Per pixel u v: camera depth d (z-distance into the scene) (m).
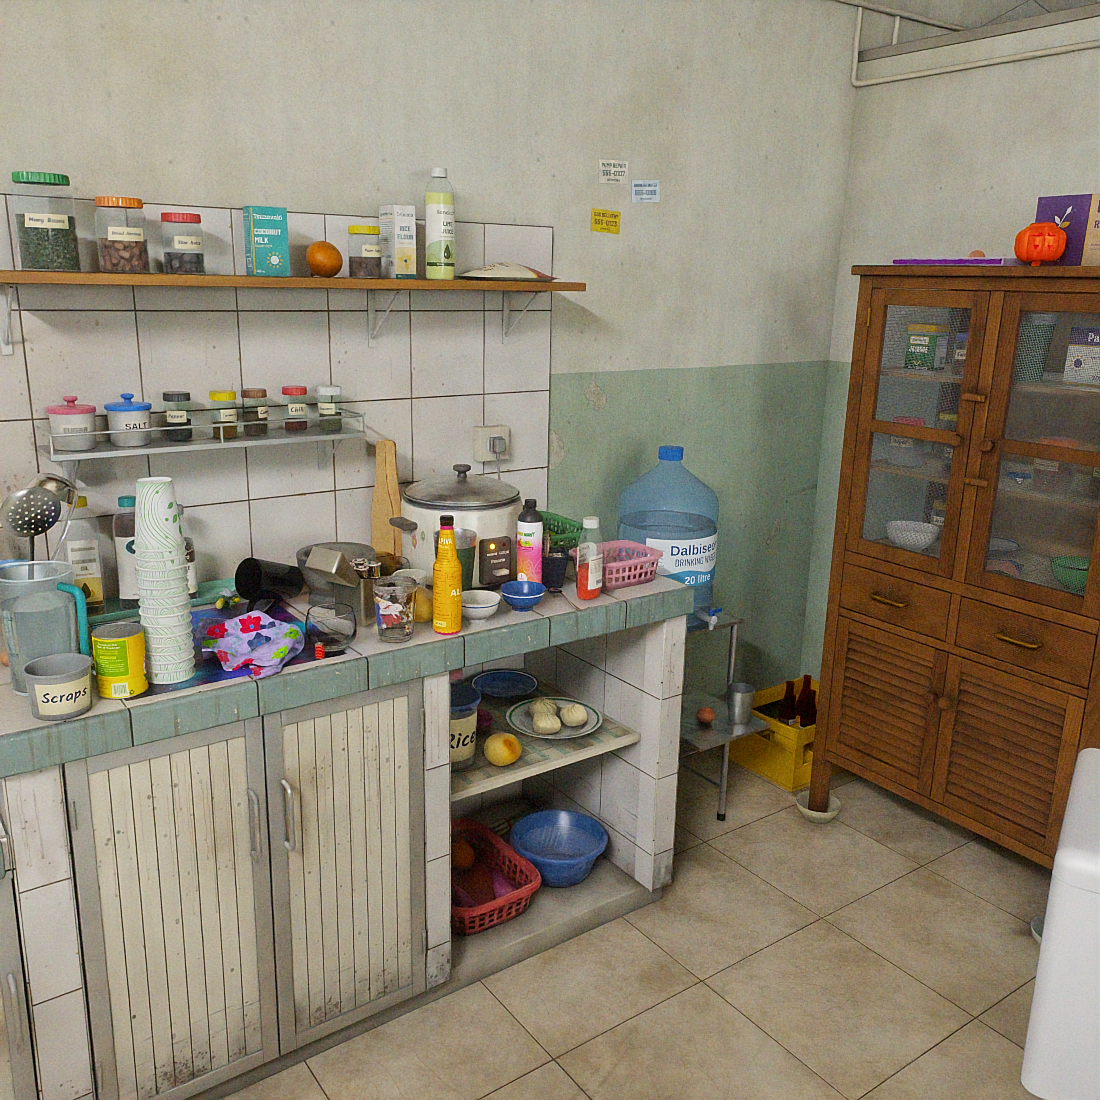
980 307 2.273
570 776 2.638
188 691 1.644
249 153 2.043
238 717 1.674
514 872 2.493
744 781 3.092
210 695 1.637
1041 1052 1.356
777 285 3.008
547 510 2.690
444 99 2.261
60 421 1.858
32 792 1.529
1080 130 2.519
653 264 2.714
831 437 3.252
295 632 1.791
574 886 2.442
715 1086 1.934
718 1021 2.100
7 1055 1.606
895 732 2.622
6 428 1.892
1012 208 2.679
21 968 1.583
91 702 1.571
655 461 2.879
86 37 1.837
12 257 1.838
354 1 2.099
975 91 2.720
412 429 2.390
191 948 1.742
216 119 1.993
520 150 2.401
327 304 2.200
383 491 2.275
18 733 1.485
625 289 2.678
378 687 1.822
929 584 2.475
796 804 2.891
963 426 2.344
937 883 2.598
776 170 2.900
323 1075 1.940
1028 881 2.619
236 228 2.052
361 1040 2.028
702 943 2.341
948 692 2.473
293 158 2.096
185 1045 1.778
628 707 2.396
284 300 2.142
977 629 2.386
